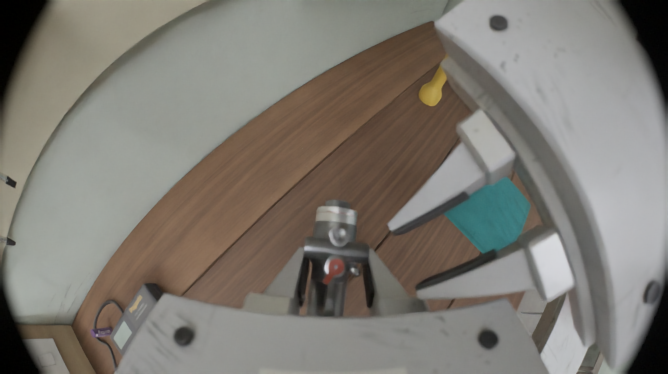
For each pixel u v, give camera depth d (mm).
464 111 409
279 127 348
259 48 254
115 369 158
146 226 267
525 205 340
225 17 179
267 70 299
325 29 316
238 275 262
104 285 218
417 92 410
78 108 102
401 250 294
